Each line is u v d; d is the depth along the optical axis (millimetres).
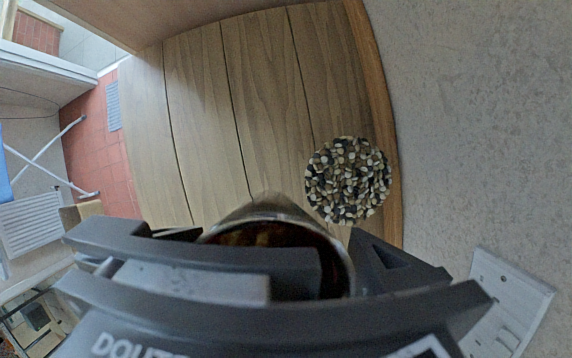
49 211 954
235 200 338
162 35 308
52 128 1076
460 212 165
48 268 854
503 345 81
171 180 334
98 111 1139
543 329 56
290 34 294
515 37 68
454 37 121
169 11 251
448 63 140
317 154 242
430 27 144
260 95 311
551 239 65
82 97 1118
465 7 96
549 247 66
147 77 305
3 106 610
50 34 906
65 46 1035
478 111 123
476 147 134
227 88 310
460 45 118
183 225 347
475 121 129
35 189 888
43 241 846
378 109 283
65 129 1047
